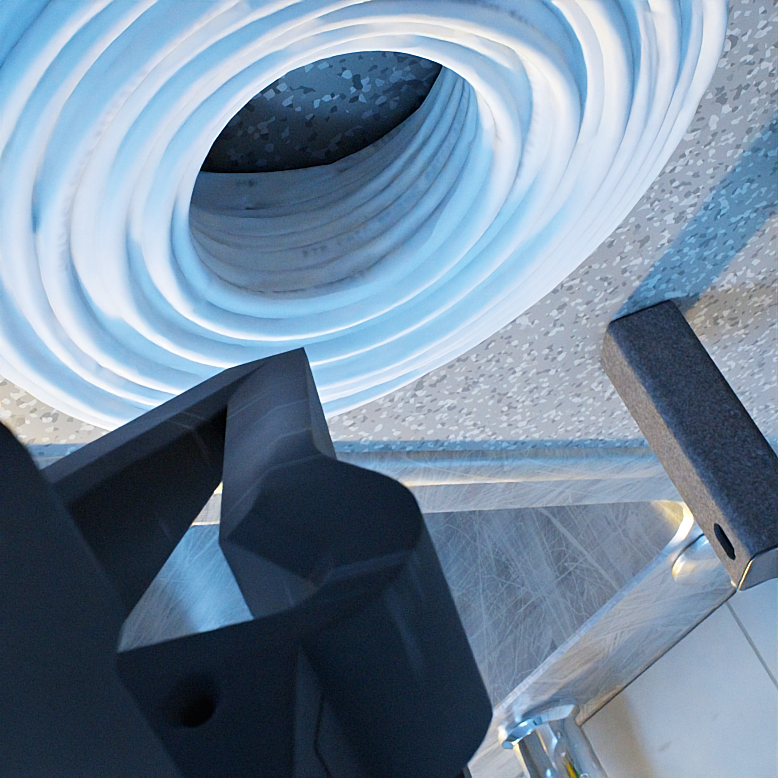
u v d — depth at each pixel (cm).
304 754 7.8
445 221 28.9
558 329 44.3
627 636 73.5
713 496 41.6
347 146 33.1
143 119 22.3
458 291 29.9
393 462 46.5
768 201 43.2
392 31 23.3
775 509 41.0
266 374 14.7
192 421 13.9
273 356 15.9
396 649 8.7
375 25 23.0
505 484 51.7
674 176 39.9
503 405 47.0
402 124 32.7
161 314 26.7
